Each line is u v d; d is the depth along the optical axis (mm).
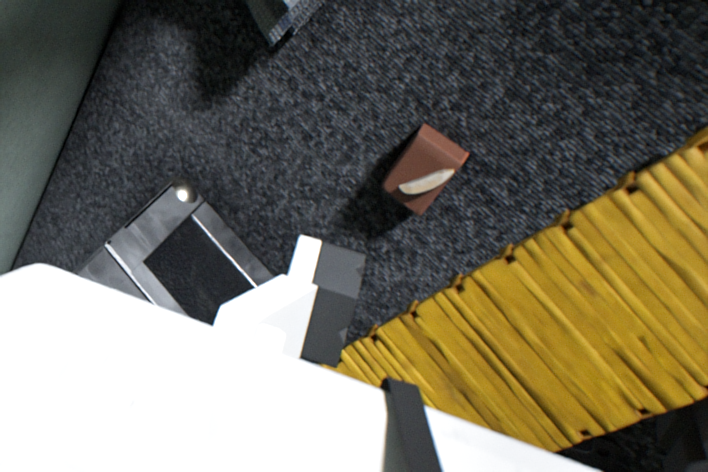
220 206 441
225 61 404
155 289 384
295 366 124
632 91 298
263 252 433
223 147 424
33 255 580
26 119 436
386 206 375
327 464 109
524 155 328
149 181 471
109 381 122
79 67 453
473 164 342
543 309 138
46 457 113
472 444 112
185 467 109
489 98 329
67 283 140
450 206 355
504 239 346
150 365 124
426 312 150
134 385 121
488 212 346
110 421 116
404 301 387
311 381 121
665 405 135
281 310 147
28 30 365
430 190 346
